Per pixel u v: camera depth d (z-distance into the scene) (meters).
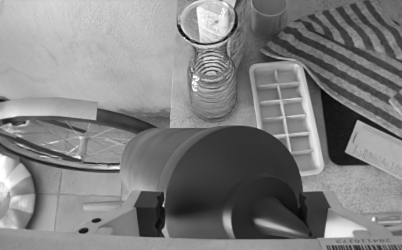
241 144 0.162
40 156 1.287
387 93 0.703
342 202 0.634
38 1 0.954
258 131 0.172
